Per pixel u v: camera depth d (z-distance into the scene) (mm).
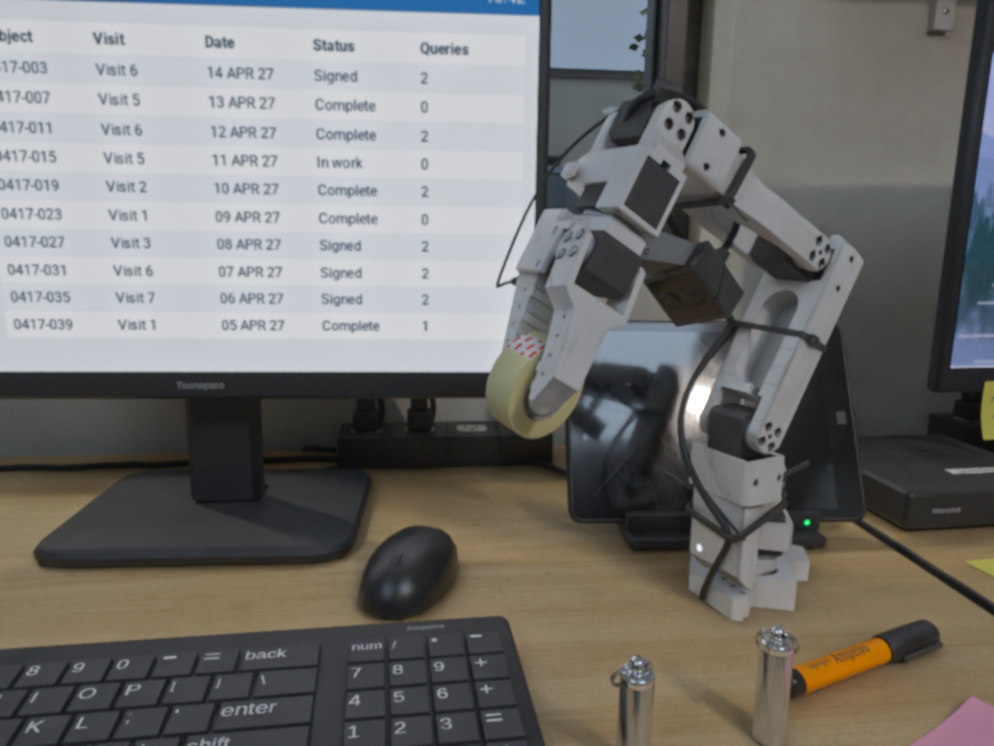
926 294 935
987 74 597
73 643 455
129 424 853
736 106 862
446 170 566
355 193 565
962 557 592
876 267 921
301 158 557
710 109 913
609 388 637
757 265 495
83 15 529
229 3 534
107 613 490
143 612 492
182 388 586
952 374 645
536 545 603
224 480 646
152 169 552
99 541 571
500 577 547
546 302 412
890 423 965
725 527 467
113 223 558
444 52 549
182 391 586
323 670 398
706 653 453
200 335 578
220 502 654
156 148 549
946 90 887
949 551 602
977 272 629
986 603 524
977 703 398
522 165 568
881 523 658
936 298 938
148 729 348
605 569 562
